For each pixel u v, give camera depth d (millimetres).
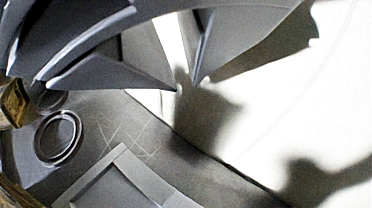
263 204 144
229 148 162
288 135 107
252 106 116
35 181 66
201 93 141
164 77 61
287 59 77
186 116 174
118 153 129
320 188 103
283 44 73
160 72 56
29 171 67
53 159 97
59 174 94
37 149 92
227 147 163
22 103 105
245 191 155
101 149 142
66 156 106
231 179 165
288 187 138
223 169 174
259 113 115
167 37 124
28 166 70
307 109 85
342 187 77
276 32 71
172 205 109
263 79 97
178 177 150
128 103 209
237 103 123
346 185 72
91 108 178
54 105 140
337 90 59
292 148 110
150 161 155
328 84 63
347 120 60
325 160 88
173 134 194
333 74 57
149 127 190
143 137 175
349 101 54
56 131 127
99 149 141
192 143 200
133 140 167
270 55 83
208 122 158
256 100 110
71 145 122
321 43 53
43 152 97
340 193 81
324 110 74
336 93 61
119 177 121
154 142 175
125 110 197
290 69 79
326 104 71
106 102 196
